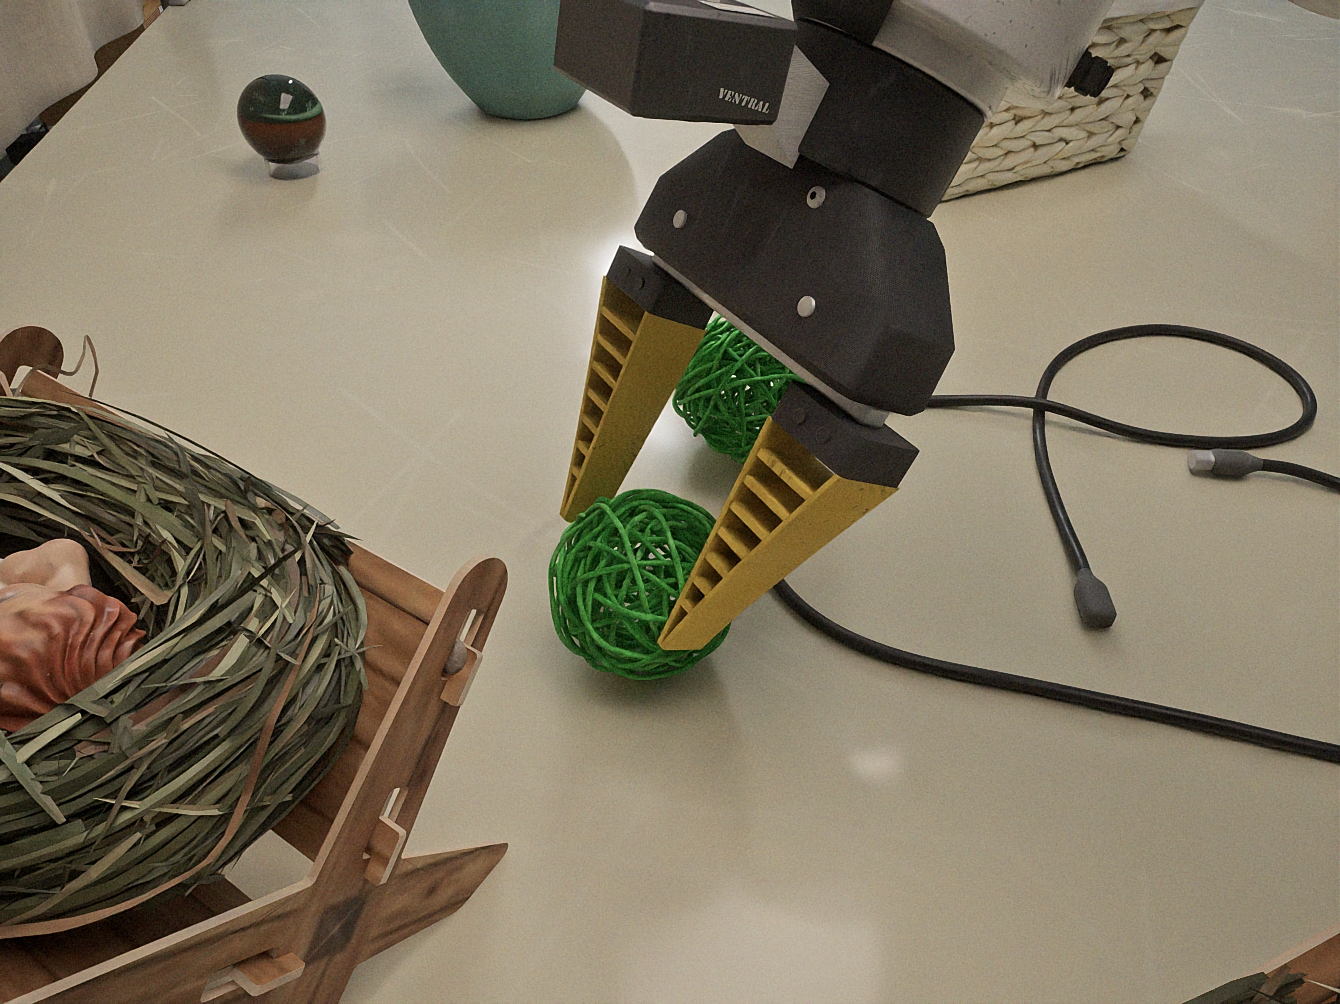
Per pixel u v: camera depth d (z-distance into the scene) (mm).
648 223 305
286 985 215
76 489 244
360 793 212
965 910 278
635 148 734
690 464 437
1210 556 391
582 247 605
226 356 506
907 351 241
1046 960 267
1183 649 353
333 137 750
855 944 270
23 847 164
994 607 369
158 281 569
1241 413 468
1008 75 237
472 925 274
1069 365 501
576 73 222
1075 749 320
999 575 383
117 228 624
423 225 629
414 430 456
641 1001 258
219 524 223
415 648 230
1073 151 678
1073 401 476
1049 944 270
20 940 183
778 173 262
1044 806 304
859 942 271
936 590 376
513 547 394
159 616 224
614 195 666
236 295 556
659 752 319
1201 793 308
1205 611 368
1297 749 316
